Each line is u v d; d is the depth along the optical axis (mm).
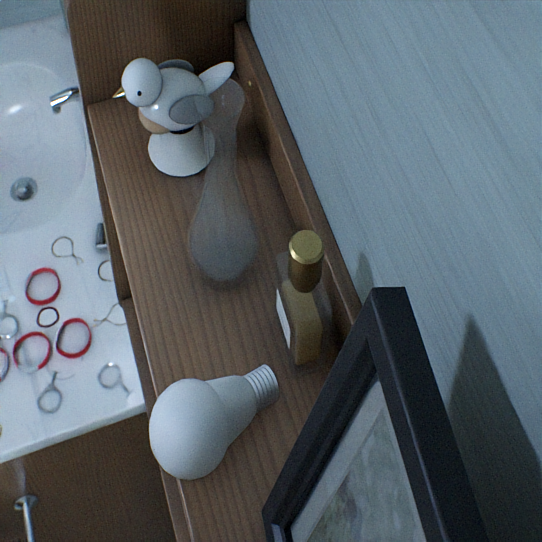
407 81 466
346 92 565
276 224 721
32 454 1514
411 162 484
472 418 475
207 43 791
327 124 619
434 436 387
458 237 444
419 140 466
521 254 383
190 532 580
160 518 1889
